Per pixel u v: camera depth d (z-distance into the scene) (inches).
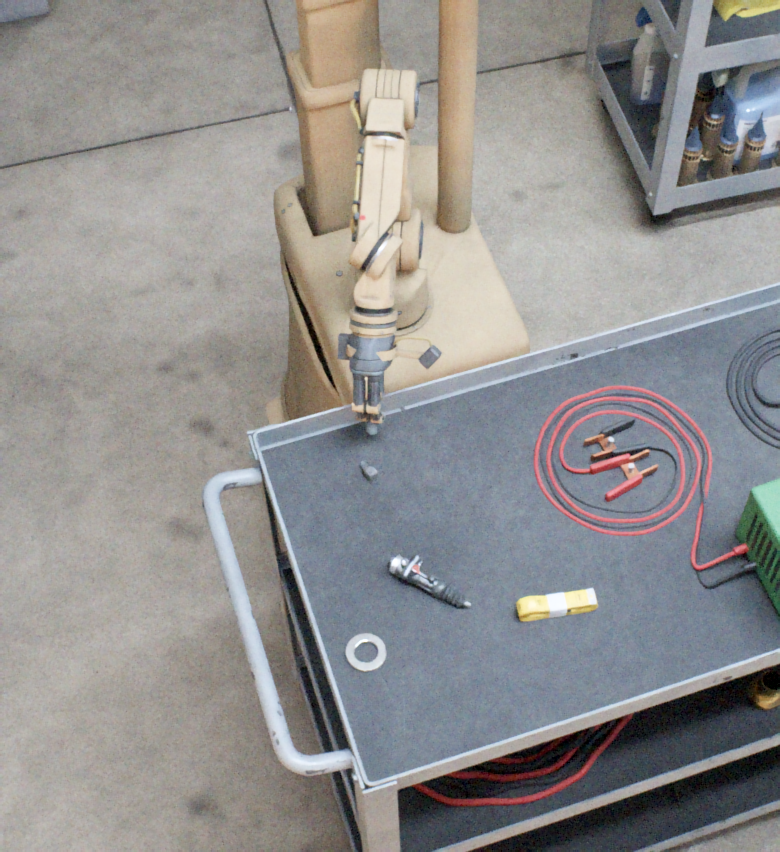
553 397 77.80
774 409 77.09
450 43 75.99
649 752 80.81
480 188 129.96
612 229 127.09
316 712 97.76
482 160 131.79
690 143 117.75
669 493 74.37
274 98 136.61
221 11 143.36
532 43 139.96
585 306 122.57
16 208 129.88
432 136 133.53
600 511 73.97
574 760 80.35
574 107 135.20
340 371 84.40
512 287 123.82
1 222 129.02
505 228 127.38
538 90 136.48
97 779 100.97
